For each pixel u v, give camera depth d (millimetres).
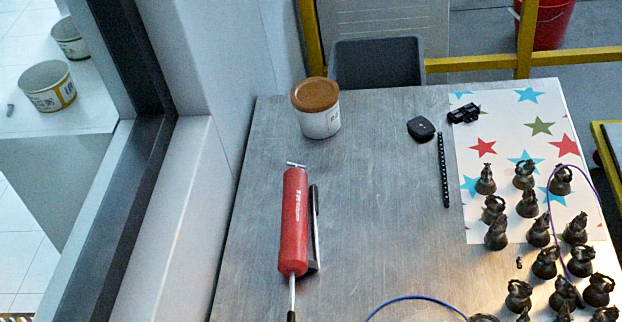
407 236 1215
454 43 3066
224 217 1301
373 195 1302
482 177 1243
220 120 1304
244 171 1406
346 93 1555
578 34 2982
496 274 1127
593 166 2384
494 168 1308
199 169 1158
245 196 1350
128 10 1046
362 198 1301
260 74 1690
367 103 1516
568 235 1146
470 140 1377
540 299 1080
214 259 1222
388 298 1122
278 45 1956
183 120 1247
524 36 2286
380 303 1117
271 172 1392
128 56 1099
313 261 1180
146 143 1134
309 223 1272
